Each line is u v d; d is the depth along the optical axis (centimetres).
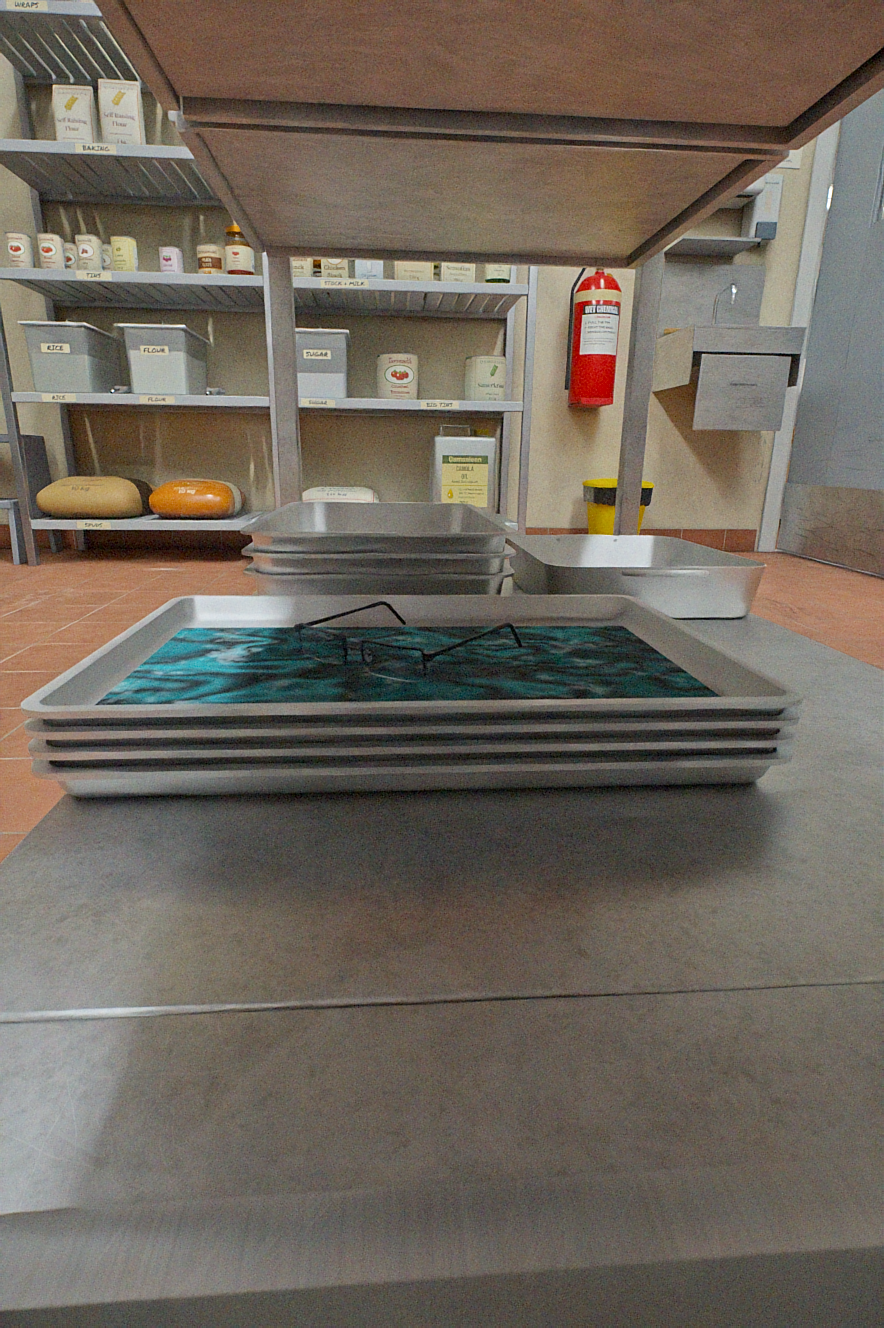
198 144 76.1
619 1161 20.7
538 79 63.6
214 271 239.7
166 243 264.6
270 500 294.6
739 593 89.0
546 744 41.1
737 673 48.8
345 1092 22.9
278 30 56.8
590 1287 10.0
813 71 61.7
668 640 60.3
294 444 128.0
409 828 39.0
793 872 35.4
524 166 82.8
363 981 27.7
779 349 256.6
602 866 35.7
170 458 286.9
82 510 245.8
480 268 274.9
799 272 282.4
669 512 308.6
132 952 29.1
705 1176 11.2
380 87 65.4
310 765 40.8
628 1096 22.8
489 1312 9.9
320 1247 10.1
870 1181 11.2
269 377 238.3
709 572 87.5
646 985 27.7
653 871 35.3
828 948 29.9
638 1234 10.4
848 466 264.9
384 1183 20.0
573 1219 10.5
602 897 33.1
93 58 232.2
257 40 58.2
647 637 63.8
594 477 301.8
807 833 39.1
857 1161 11.5
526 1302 10.0
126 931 30.4
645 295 125.0
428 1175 20.3
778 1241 10.3
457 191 90.9
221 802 41.6
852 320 262.5
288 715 40.3
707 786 44.5
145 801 41.6
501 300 254.6
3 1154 20.7
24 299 266.5
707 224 276.3
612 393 275.5
